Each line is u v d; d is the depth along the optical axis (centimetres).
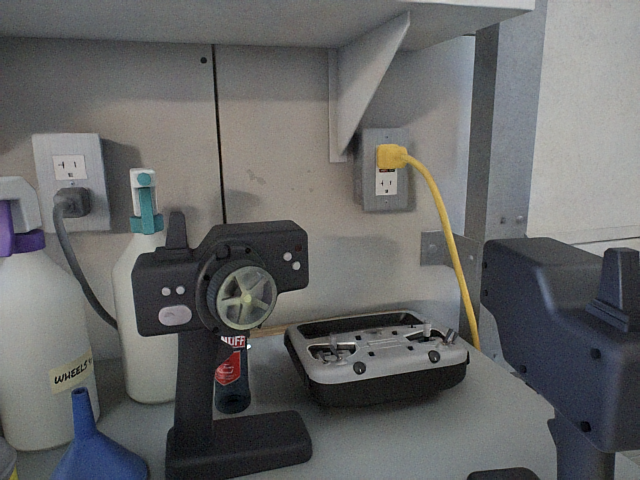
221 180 66.6
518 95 70.3
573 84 73.0
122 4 41.5
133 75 59.2
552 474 40.2
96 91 58.3
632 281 23.2
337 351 50.0
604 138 77.1
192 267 35.6
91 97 58.3
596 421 22.3
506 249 30.7
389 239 75.3
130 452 40.9
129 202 62.4
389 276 76.8
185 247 37.1
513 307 29.5
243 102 63.9
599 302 24.4
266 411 49.9
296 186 68.7
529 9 45.9
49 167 53.6
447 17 48.3
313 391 46.0
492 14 47.3
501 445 44.0
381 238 74.8
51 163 53.6
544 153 74.2
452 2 43.3
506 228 74.9
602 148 77.5
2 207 39.4
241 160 65.5
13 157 57.3
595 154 77.3
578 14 70.4
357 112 60.1
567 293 26.0
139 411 50.3
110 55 57.9
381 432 46.1
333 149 68.6
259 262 35.7
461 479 39.8
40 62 55.9
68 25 49.1
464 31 55.4
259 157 66.2
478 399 51.5
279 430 43.4
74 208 51.7
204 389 39.6
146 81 59.7
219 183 65.3
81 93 57.9
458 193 77.2
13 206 40.9
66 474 36.4
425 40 60.6
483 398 51.7
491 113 64.0
